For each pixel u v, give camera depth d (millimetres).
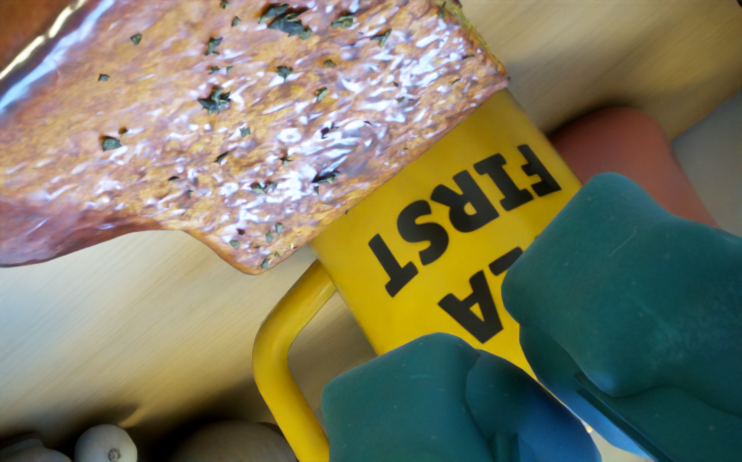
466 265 350
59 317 367
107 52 181
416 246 357
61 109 188
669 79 480
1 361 371
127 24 178
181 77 200
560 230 109
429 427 109
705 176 561
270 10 196
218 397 510
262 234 258
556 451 116
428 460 107
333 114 236
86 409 441
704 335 102
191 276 394
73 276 350
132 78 192
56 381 406
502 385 113
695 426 99
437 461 107
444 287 352
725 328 102
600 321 102
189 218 240
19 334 363
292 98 224
